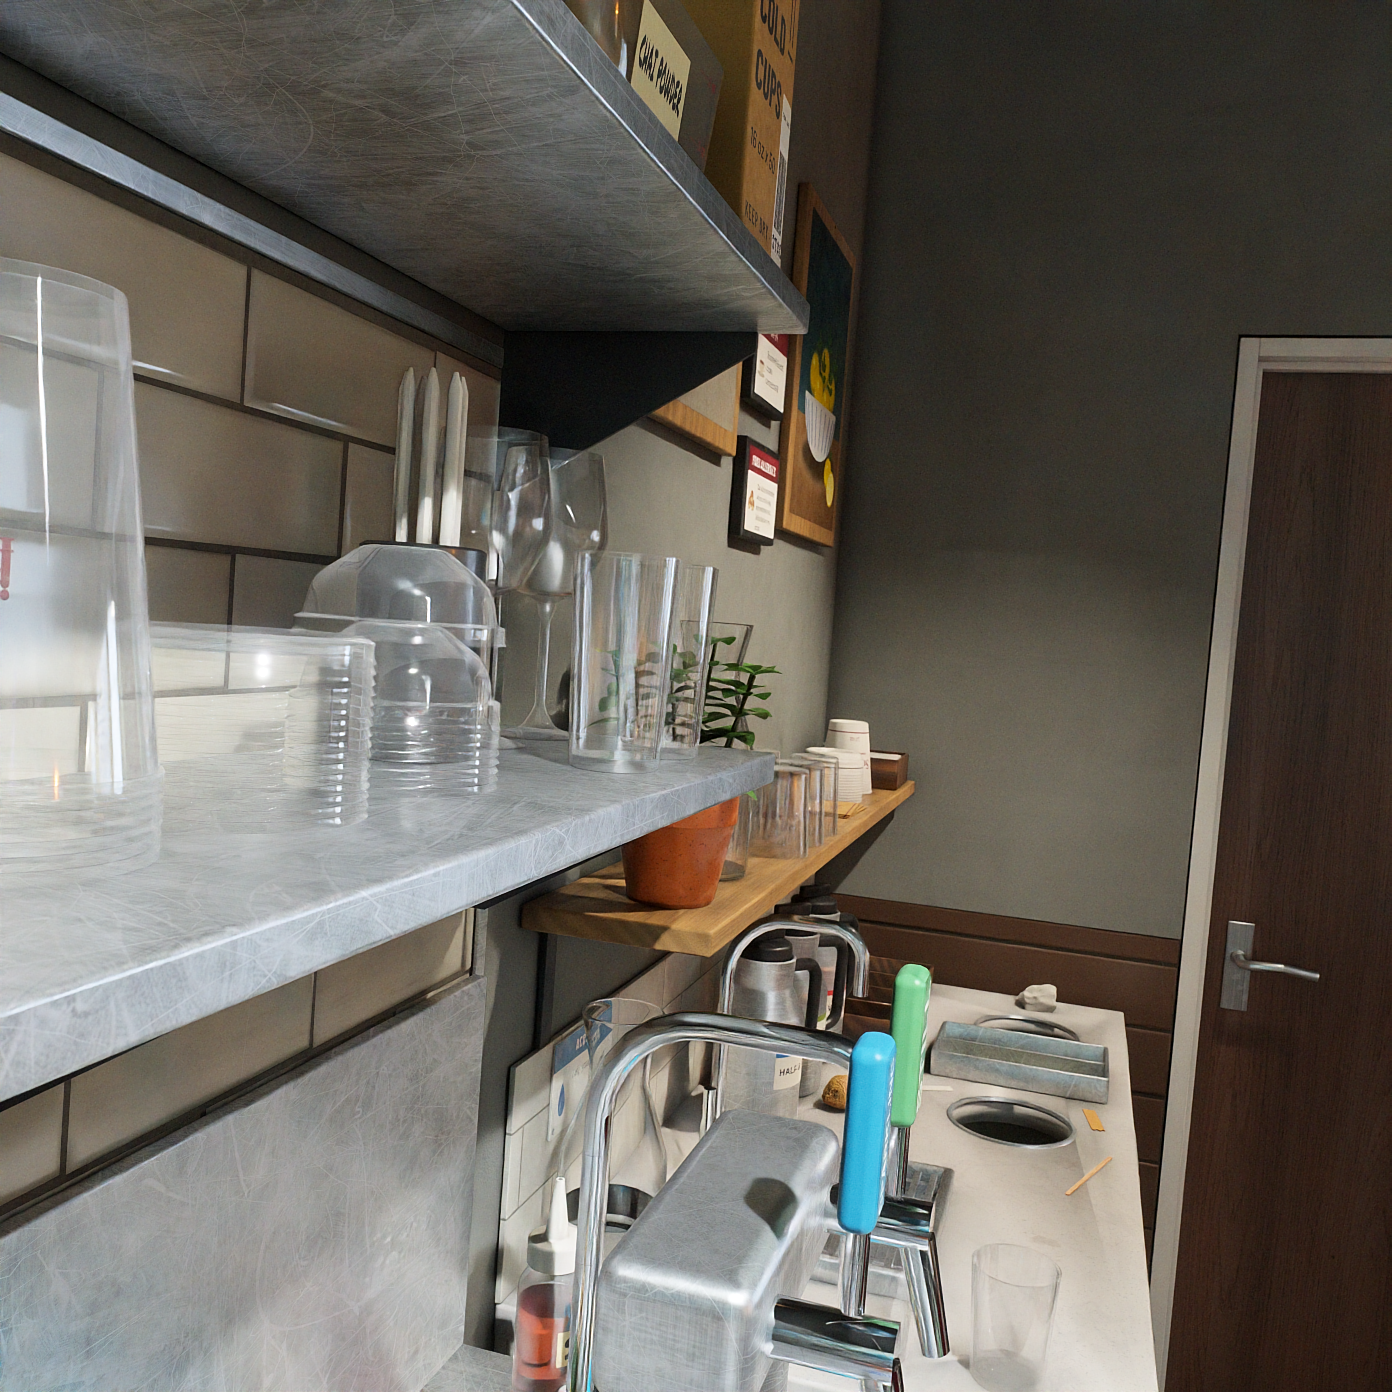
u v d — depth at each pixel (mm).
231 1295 716
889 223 2226
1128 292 2113
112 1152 637
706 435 1407
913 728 2240
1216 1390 2185
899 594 2240
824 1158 626
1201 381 2083
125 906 351
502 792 619
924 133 2203
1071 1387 1035
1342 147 2012
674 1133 1487
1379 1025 2093
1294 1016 2130
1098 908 2156
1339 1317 2124
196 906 356
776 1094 1488
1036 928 2188
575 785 663
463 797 594
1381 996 2090
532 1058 1115
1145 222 2101
